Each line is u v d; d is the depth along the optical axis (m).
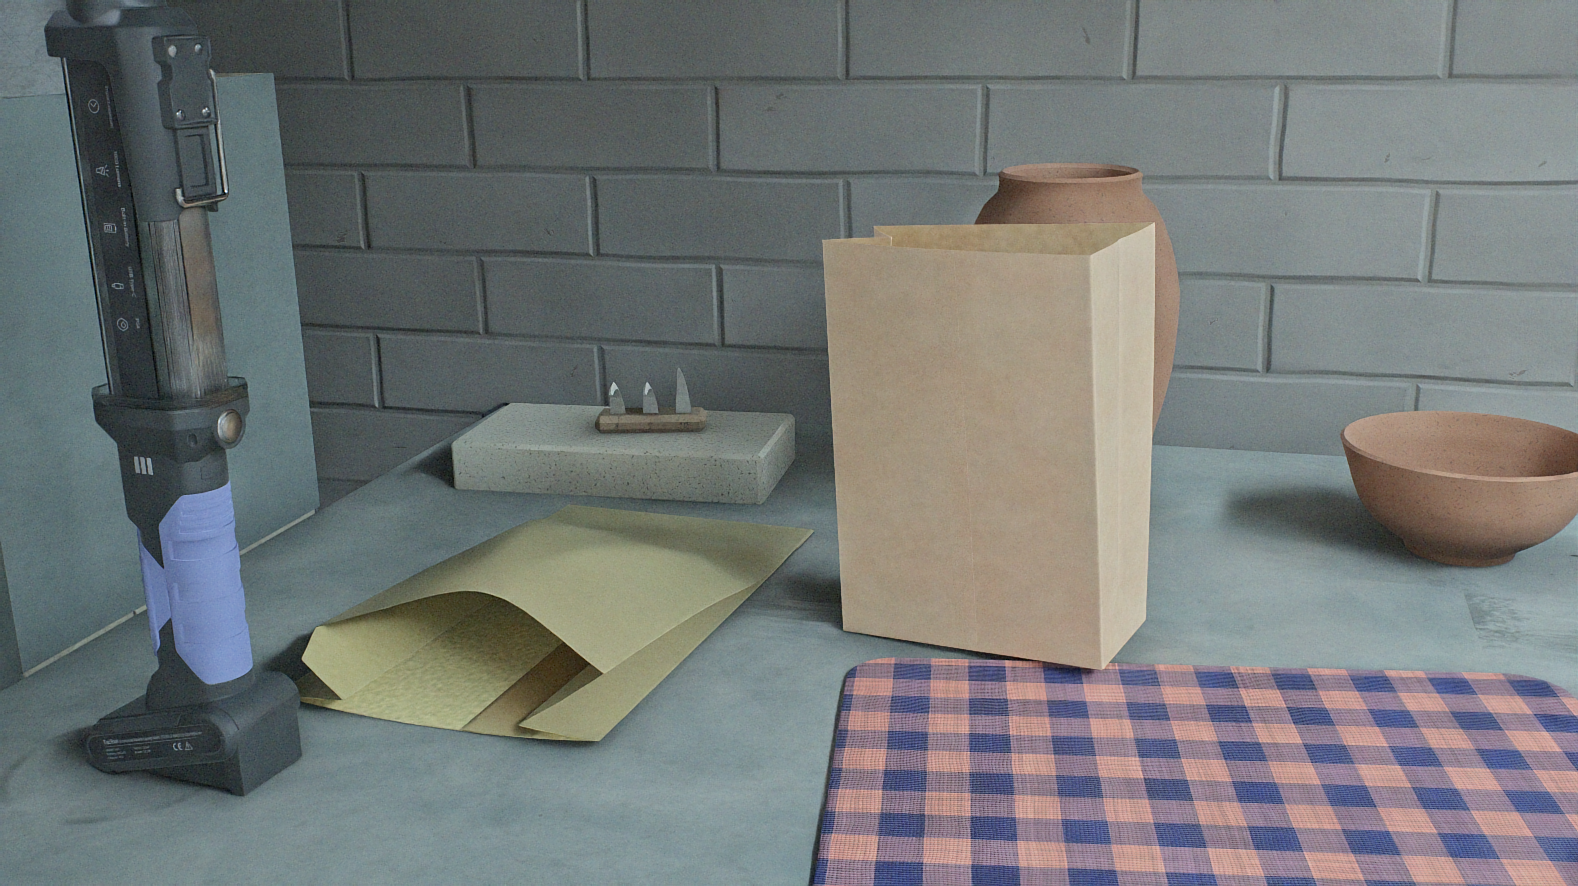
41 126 0.816
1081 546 0.784
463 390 1.431
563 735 0.746
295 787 0.709
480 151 1.360
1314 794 0.682
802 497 1.097
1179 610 0.889
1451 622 0.866
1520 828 0.651
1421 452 1.024
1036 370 0.768
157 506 0.678
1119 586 0.821
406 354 1.437
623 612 0.806
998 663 0.818
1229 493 1.089
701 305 1.343
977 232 0.830
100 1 0.615
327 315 1.449
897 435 0.820
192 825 0.678
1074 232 0.810
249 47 1.395
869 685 0.796
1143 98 1.195
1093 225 0.806
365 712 0.778
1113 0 1.181
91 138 0.636
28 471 0.822
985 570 0.814
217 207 0.657
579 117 1.326
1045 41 1.203
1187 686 0.788
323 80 1.384
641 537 0.931
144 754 0.711
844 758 0.721
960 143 1.243
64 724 0.775
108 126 0.631
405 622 0.849
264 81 0.998
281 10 1.376
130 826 0.678
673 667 0.816
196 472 0.672
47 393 0.832
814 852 0.648
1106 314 0.763
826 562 0.973
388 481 1.151
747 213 1.308
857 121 1.261
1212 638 0.851
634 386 1.382
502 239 1.378
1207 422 1.250
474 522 1.058
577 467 1.103
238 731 0.693
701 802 0.689
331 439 1.485
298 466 1.060
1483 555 0.935
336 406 1.474
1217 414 1.246
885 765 0.714
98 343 0.867
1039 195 0.957
